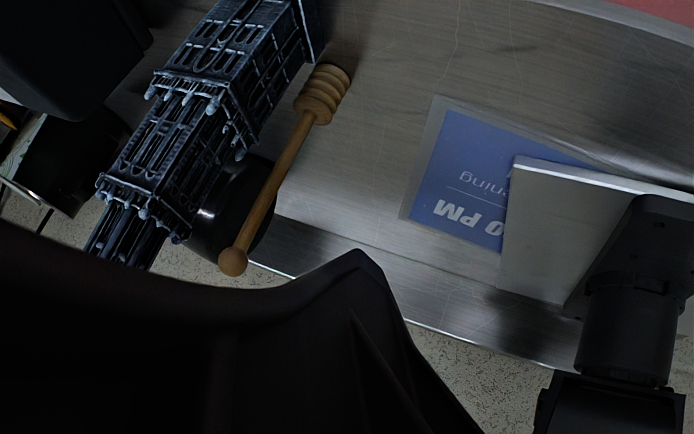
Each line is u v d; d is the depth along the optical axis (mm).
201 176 138
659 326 189
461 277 393
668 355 185
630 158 161
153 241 128
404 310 386
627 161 163
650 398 180
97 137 347
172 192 127
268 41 144
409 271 402
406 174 260
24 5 130
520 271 299
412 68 173
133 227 120
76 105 178
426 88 182
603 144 162
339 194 329
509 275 315
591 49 124
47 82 157
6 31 127
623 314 202
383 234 372
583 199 188
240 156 153
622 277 210
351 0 151
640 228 170
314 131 256
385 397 60
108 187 122
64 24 154
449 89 176
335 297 76
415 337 389
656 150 148
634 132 147
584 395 185
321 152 277
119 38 188
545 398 203
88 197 326
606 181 171
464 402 357
